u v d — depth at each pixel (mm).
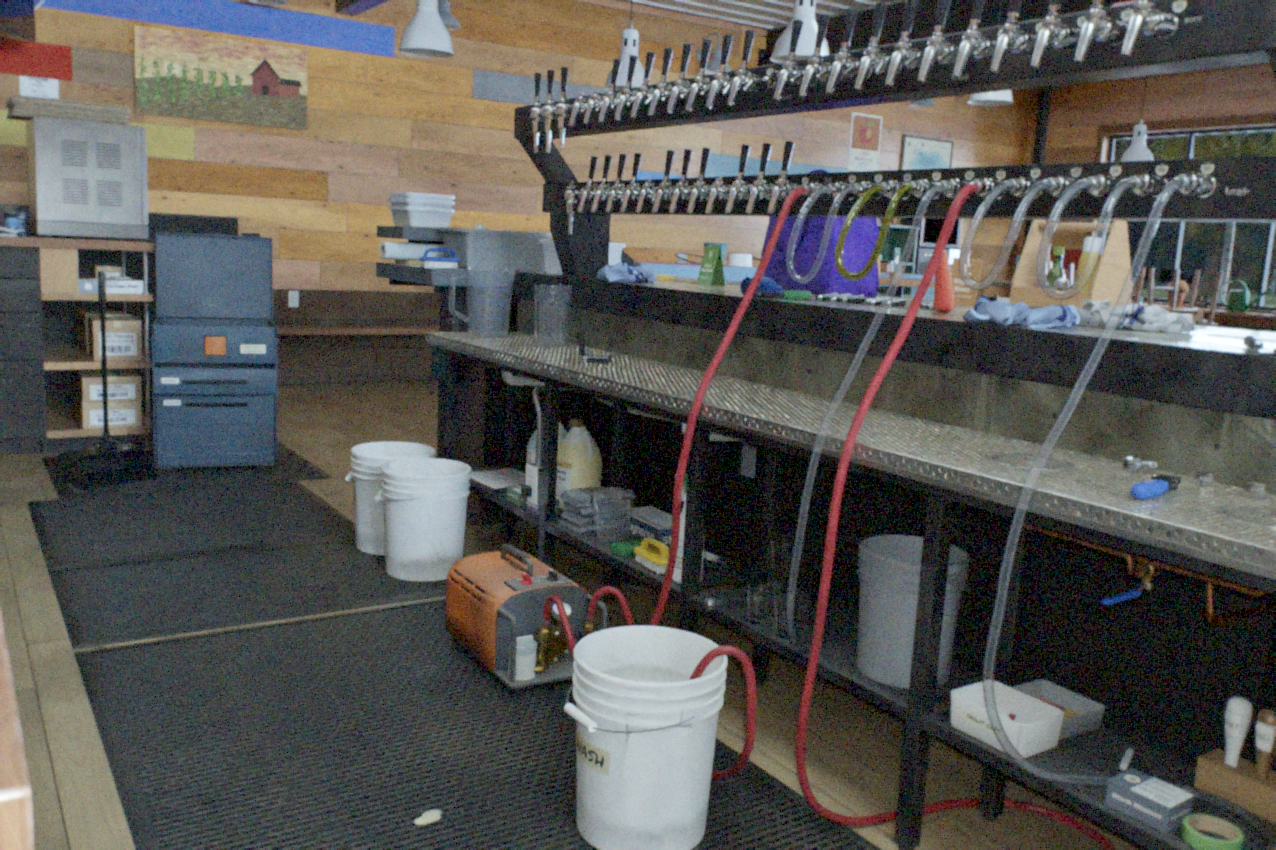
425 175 8350
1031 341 2191
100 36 7002
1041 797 2403
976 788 2428
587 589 3671
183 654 2922
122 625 3100
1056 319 2293
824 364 2702
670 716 1999
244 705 2637
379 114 8077
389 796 2247
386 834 2099
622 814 2042
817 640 2141
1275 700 1914
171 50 7208
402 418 6829
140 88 7145
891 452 2015
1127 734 2530
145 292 5401
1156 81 10893
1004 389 2247
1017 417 2223
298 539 4040
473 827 2140
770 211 2575
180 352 4932
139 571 3580
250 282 5428
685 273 7471
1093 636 2594
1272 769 1922
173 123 7321
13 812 490
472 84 8437
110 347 5386
